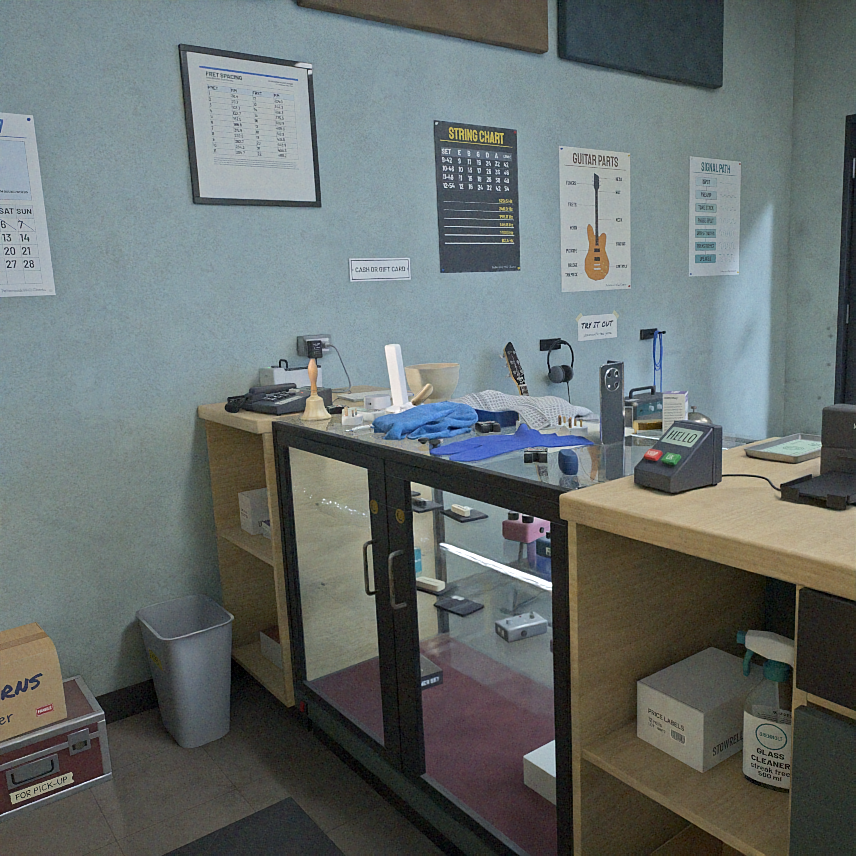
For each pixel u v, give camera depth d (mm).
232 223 2461
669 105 3669
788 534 964
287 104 2516
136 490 2371
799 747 931
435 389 2207
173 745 2260
